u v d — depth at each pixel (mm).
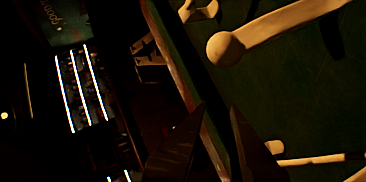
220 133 410
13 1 3973
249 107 356
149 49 3494
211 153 498
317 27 174
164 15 508
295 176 287
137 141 2972
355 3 129
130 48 2350
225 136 412
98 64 5642
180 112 3153
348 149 181
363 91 149
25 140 3583
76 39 5775
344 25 147
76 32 5576
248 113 367
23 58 4681
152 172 119
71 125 5056
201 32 429
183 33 507
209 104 433
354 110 164
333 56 169
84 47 5797
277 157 321
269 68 268
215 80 454
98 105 5520
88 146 5143
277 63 249
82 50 5807
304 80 216
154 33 607
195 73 458
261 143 148
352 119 168
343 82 167
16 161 3012
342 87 170
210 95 447
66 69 5863
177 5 496
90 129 5152
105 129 5325
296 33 202
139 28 3635
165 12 516
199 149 2972
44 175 3767
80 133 5118
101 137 5230
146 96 3223
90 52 5761
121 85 3277
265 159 137
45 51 5594
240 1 270
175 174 119
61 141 5183
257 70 296
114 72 3349
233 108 175
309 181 258
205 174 2857
